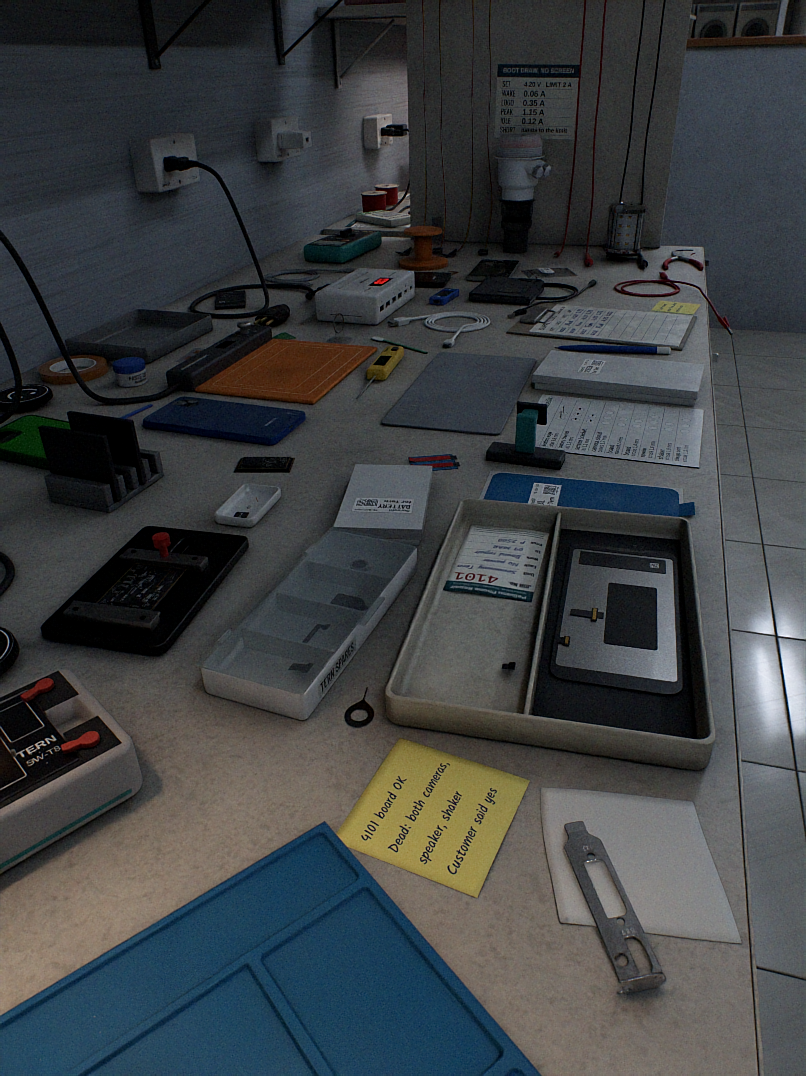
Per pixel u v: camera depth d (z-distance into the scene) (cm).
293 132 148.0
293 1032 30.8
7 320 97.3
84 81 104.6
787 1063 102.2
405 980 32.7
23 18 93.8
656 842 38.3
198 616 55.0
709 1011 31.5
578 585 55.9
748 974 32.8
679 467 73.0
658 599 54.2
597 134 148.6
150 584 56.3
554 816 39.7
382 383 93.8
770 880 124.7
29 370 100.9
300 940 34.3
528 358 99.4
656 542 60.8
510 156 144.5
